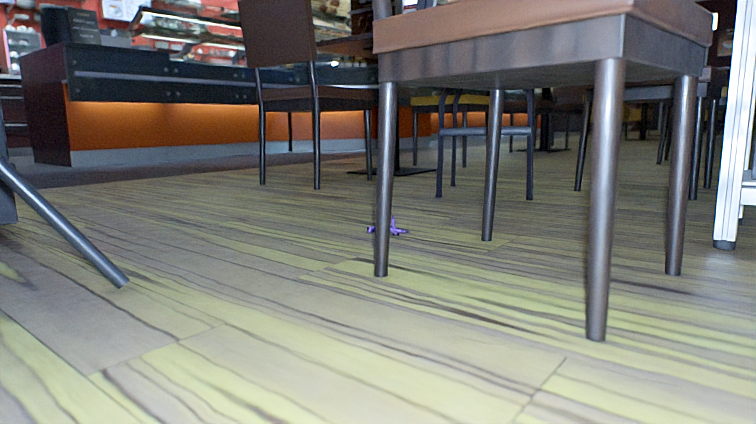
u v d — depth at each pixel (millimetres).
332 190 2119
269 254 1080
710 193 1831
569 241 1144
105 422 472
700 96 1632
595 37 571
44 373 569
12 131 5313
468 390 515
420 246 1124
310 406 492
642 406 481
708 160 1947
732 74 993
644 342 619
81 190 2291
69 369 578
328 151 5306
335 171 2988
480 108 3172
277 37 2108
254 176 2782
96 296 828
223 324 701
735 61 987
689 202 1644
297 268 970
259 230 1332
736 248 1054
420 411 479
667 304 744
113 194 2128
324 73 5223
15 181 755
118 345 639
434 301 775
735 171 1013
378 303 772
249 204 1780
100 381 548
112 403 504
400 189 2109
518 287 833
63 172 3291
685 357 578
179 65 4192
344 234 1263
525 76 763
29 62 4018
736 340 619
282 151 5353
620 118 579
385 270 903
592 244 610
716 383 520
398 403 494
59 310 767
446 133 1809
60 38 3841
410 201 1778
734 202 1021
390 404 492
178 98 4212
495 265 963
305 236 1248
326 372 559
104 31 4134
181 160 4285
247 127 4941
